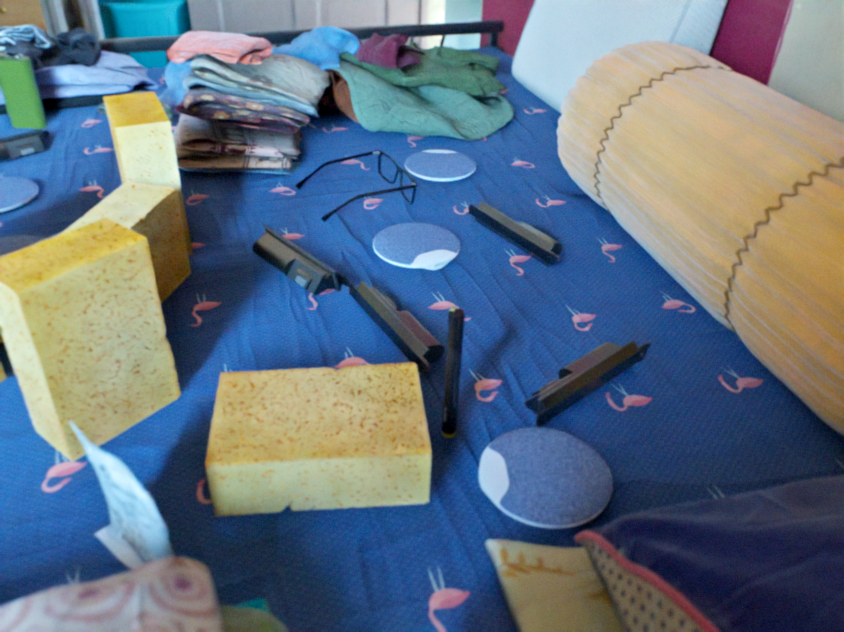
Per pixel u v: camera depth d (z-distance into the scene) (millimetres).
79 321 601
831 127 770
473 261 958
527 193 1133
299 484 594
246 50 1142
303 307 859
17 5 2388
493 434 695
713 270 780
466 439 688
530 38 1525
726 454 683
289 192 1110
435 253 944
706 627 419
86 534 586
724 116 829
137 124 839
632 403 737
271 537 589
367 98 1313
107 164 1172
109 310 621
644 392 752
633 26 1242
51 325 583
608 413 724
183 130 1138
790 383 705
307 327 826
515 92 1532
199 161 1122
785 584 426
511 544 576
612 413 724
